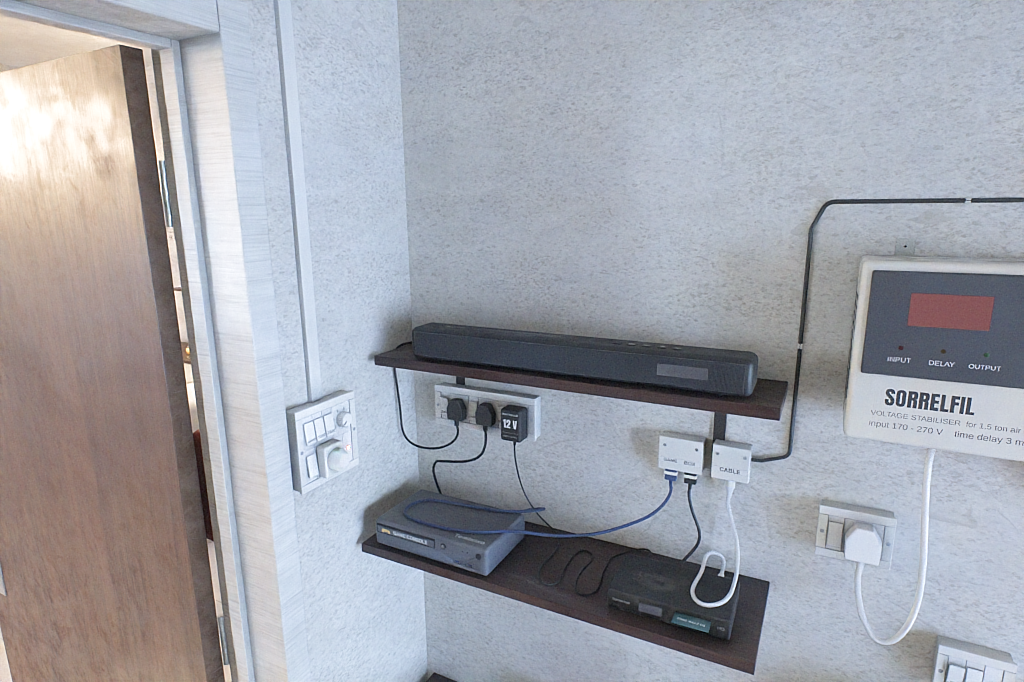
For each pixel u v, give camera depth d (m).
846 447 0.961
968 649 0.921
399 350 1.214
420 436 1.356
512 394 1.204
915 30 0.820
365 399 1.194
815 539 1.011
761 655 1.093
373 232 1.170
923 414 0.801
